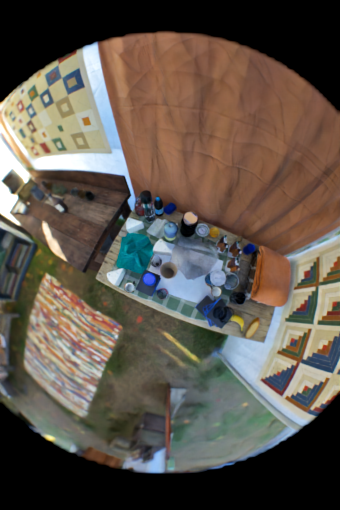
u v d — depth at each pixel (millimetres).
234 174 496
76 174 834
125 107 333
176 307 712
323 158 173
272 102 147
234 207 691
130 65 134
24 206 859
